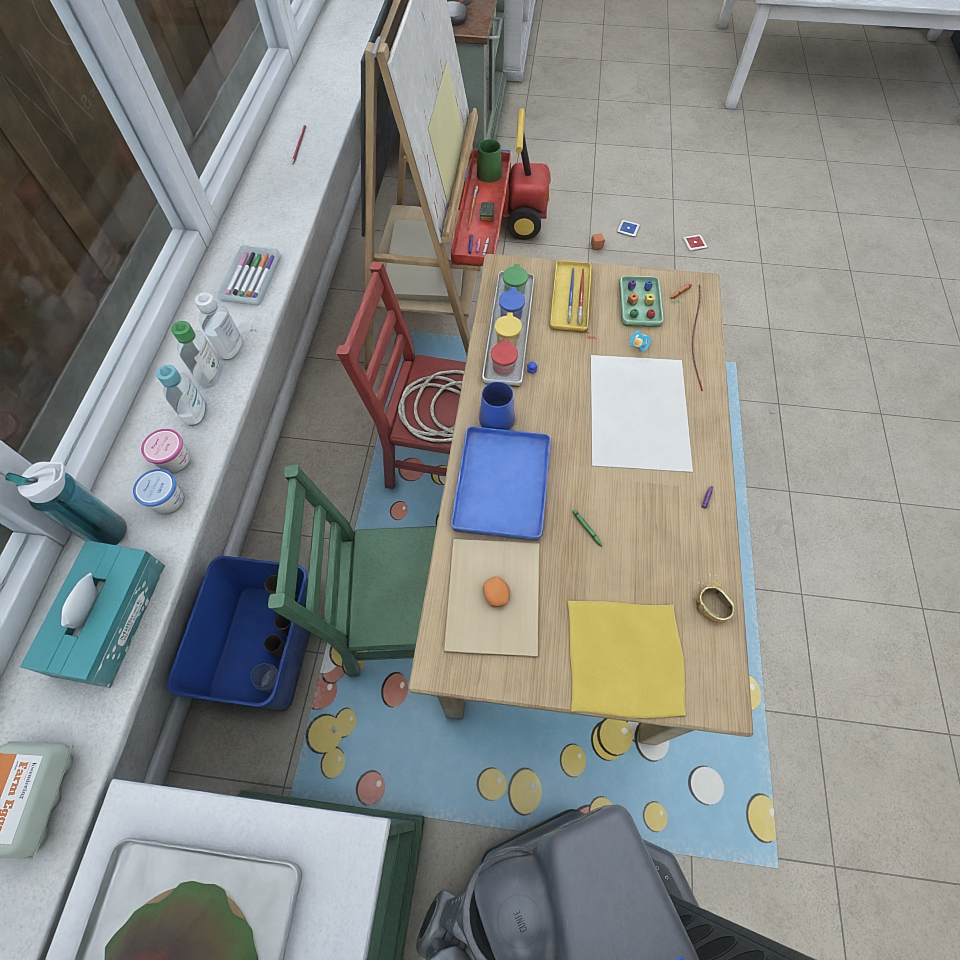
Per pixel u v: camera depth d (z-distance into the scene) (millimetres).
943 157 2658
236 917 878
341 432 2006
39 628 1101
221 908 875
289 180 1679
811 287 2301
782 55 3034
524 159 2245
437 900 994
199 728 1583
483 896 692
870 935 1374
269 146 1749
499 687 1088
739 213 2495
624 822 693
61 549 1168
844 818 1482
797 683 1630
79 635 1020
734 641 1125
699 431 1339
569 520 1240
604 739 1566
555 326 1465
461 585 1170
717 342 1456
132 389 1325
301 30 1960
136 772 1423
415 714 1596
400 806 1497
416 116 1380
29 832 901
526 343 1449
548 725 1582
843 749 1554
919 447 1971
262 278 1487
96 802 973
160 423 1307
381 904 1122
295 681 1610
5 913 903
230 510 1745
